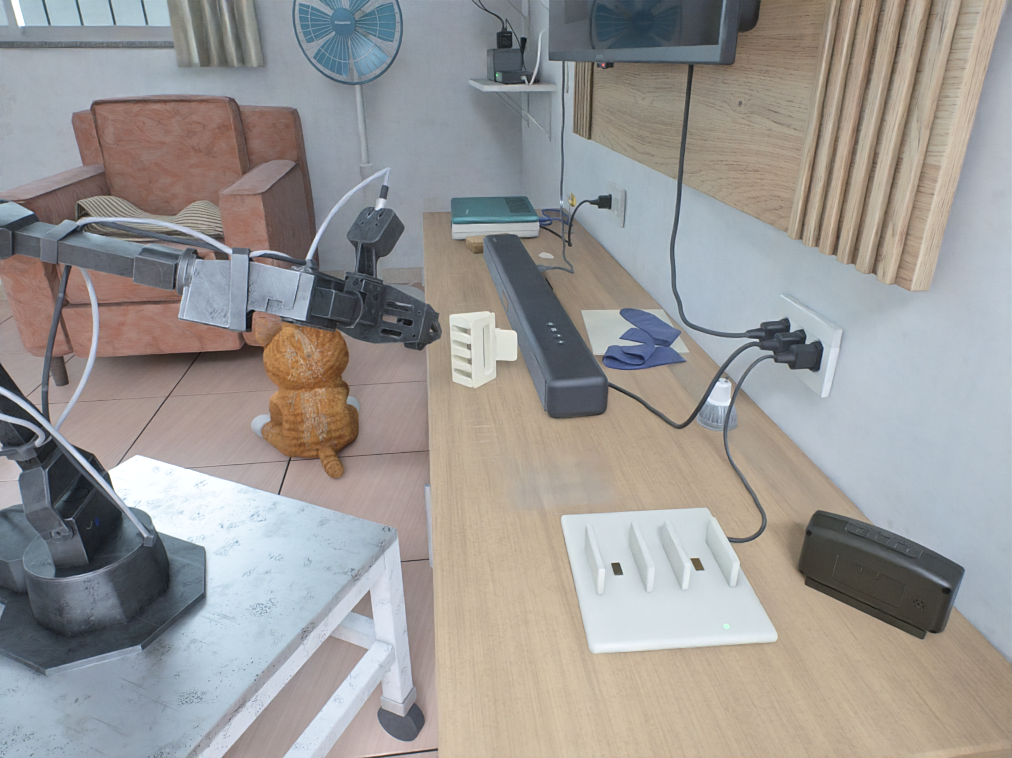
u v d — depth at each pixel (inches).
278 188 85.83
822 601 22.84
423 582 53.03
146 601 29.57
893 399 25.31
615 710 19.07
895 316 24.92
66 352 82.68
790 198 29.24
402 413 78.25
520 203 72.60
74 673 26.88
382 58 96.47
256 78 106.98
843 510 27.40
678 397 36.54
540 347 36.84
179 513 36.30
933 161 20.90
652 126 46.21
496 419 34.41
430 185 117.26
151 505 36.97
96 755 23.71
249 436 73.66
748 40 32.11
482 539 25.85
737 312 37.85
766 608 22.56
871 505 26.99
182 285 24.52
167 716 25.10
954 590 20.19
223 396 82.39
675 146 42.22
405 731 40.12
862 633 21.56
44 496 26.31
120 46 102.41
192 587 30.71
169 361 91.99
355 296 28.17
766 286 34.40
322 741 31.90
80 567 27.69
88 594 27.67
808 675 20.11
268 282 25.14
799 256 31.16
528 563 24.62
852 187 24.44
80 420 77.11
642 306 49.87
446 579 23.88
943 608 20.42
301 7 93.43
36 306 79.06
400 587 36.45
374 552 33.41
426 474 66.78
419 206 118.50
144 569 29.20
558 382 33.18
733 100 34.02
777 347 30.34
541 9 91.09
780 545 25.46
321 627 30.28
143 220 24.84
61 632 28.28
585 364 34.73
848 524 22.26
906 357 24.47
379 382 85.75
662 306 50.16
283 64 106.66
